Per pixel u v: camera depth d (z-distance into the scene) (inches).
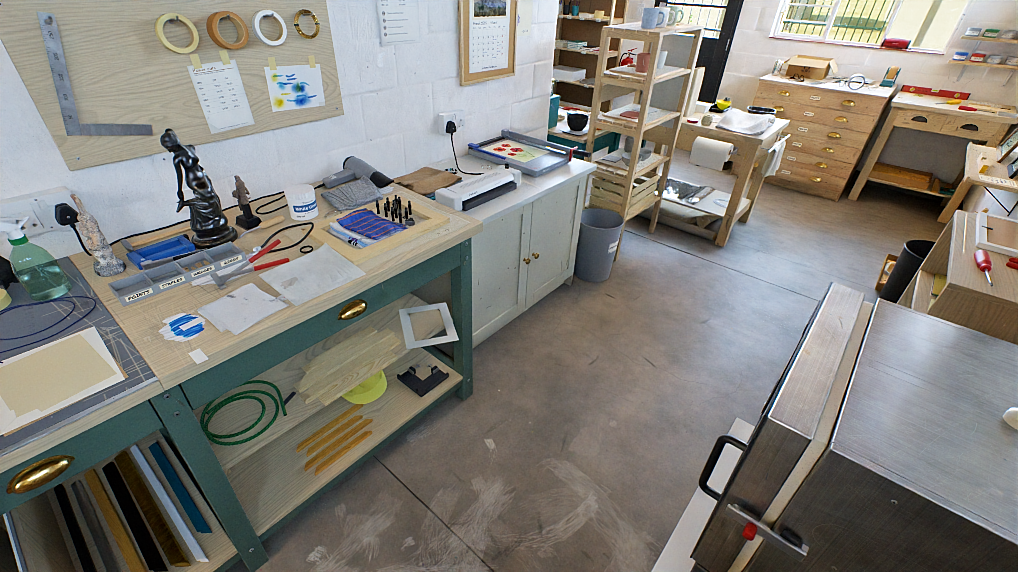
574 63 234.50
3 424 35.26
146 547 55.15
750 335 101.54
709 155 121.45
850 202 163.02
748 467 30.43
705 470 35.77
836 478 26.71
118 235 58.80
